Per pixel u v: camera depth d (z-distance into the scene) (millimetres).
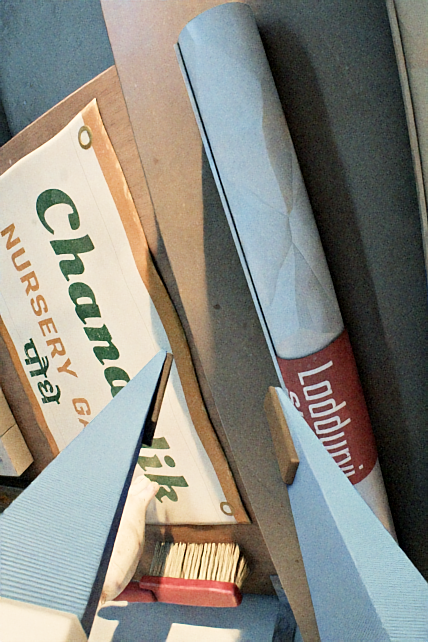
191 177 260
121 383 436
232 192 210
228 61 189
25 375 488
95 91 348
